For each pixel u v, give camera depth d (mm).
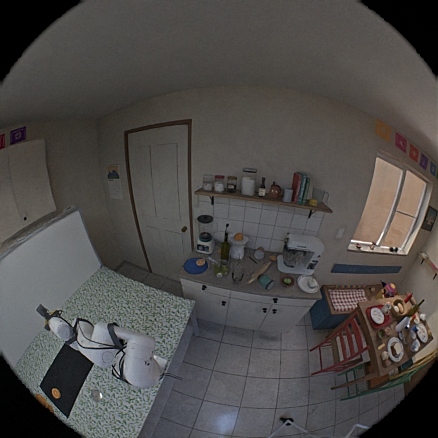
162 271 2066
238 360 1061
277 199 1044
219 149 1138
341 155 887
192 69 636
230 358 1084
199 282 1065
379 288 1161
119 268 2106
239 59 518
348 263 1254
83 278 918
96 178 1510
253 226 1356
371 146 746
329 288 1385
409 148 536
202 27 259
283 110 879
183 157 1257
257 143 1047
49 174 824
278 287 1002
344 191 997
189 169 1267
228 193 1111
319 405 391
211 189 1166
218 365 1009
